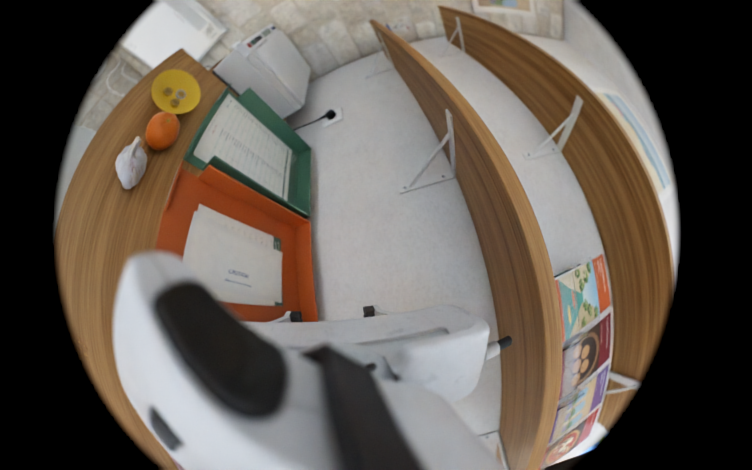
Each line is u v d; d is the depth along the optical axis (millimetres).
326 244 504
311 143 663
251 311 299
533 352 134
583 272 176
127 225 119
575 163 273
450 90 232
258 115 417
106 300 65
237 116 347
